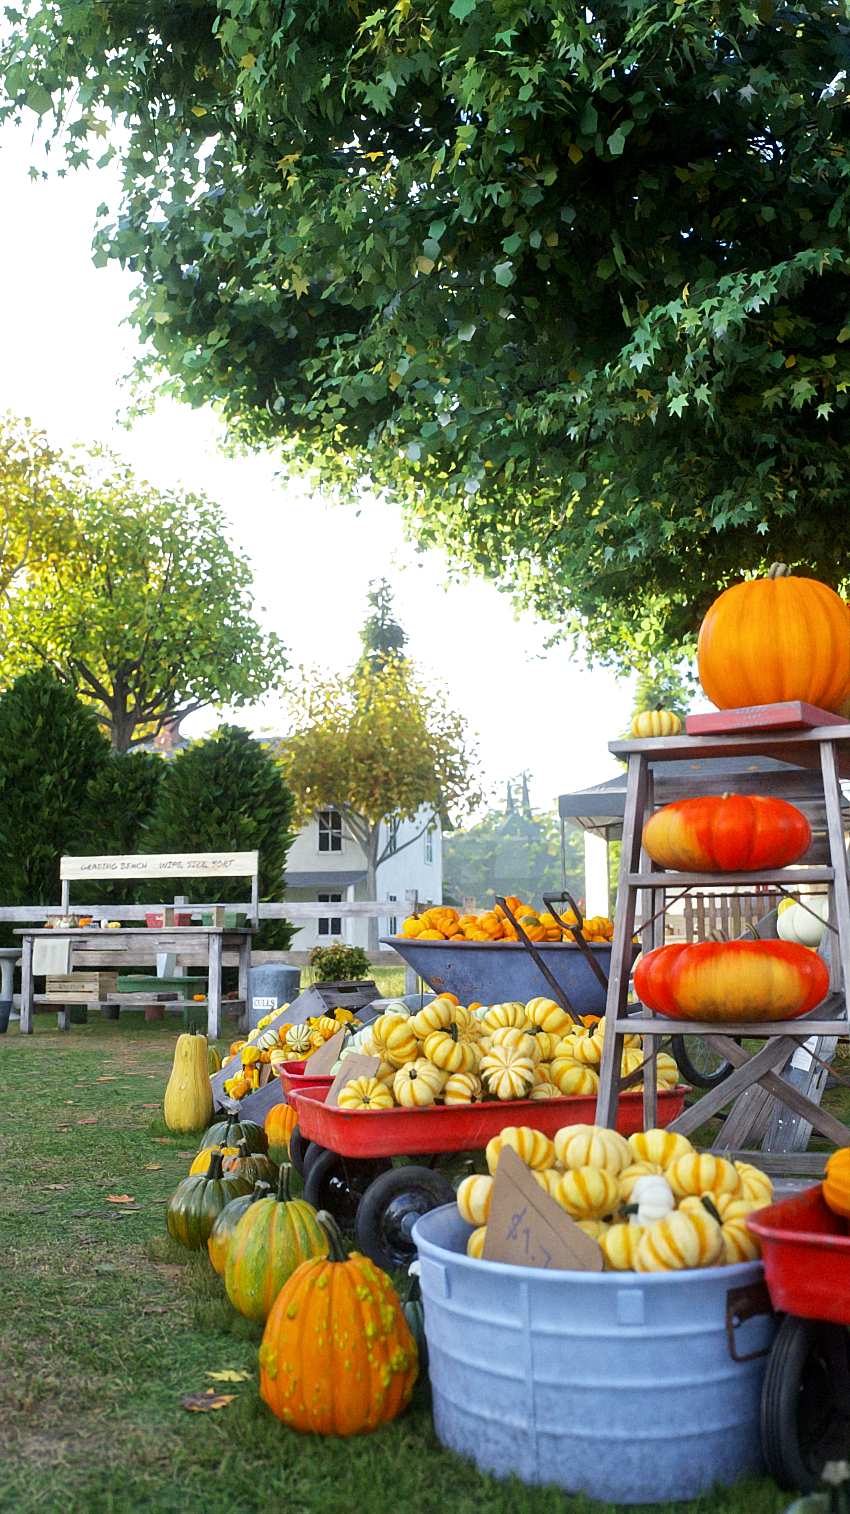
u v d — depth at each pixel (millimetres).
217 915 9387
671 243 5359
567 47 4477
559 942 4421
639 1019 2288
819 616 2407
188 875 10104
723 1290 1513
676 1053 5687
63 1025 10167
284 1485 1523
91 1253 2732
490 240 5804
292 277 6229
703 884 2372
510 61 4776
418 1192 2564
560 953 4445
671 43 4373
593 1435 1483
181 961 11965
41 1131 4518
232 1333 2118
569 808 11792
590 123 4672
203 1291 2396
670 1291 1493
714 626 2481
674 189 5163
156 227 6913
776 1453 1427
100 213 8292
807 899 13922
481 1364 1560
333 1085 2862
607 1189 1714
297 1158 3505
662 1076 2885
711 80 4849
